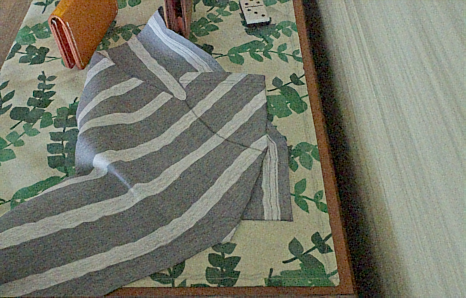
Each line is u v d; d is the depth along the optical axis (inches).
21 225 13.05
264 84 17.98
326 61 20.43
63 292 12.84
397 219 11.84
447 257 9.09
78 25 17.82
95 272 13.20
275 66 18.72
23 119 17.20
